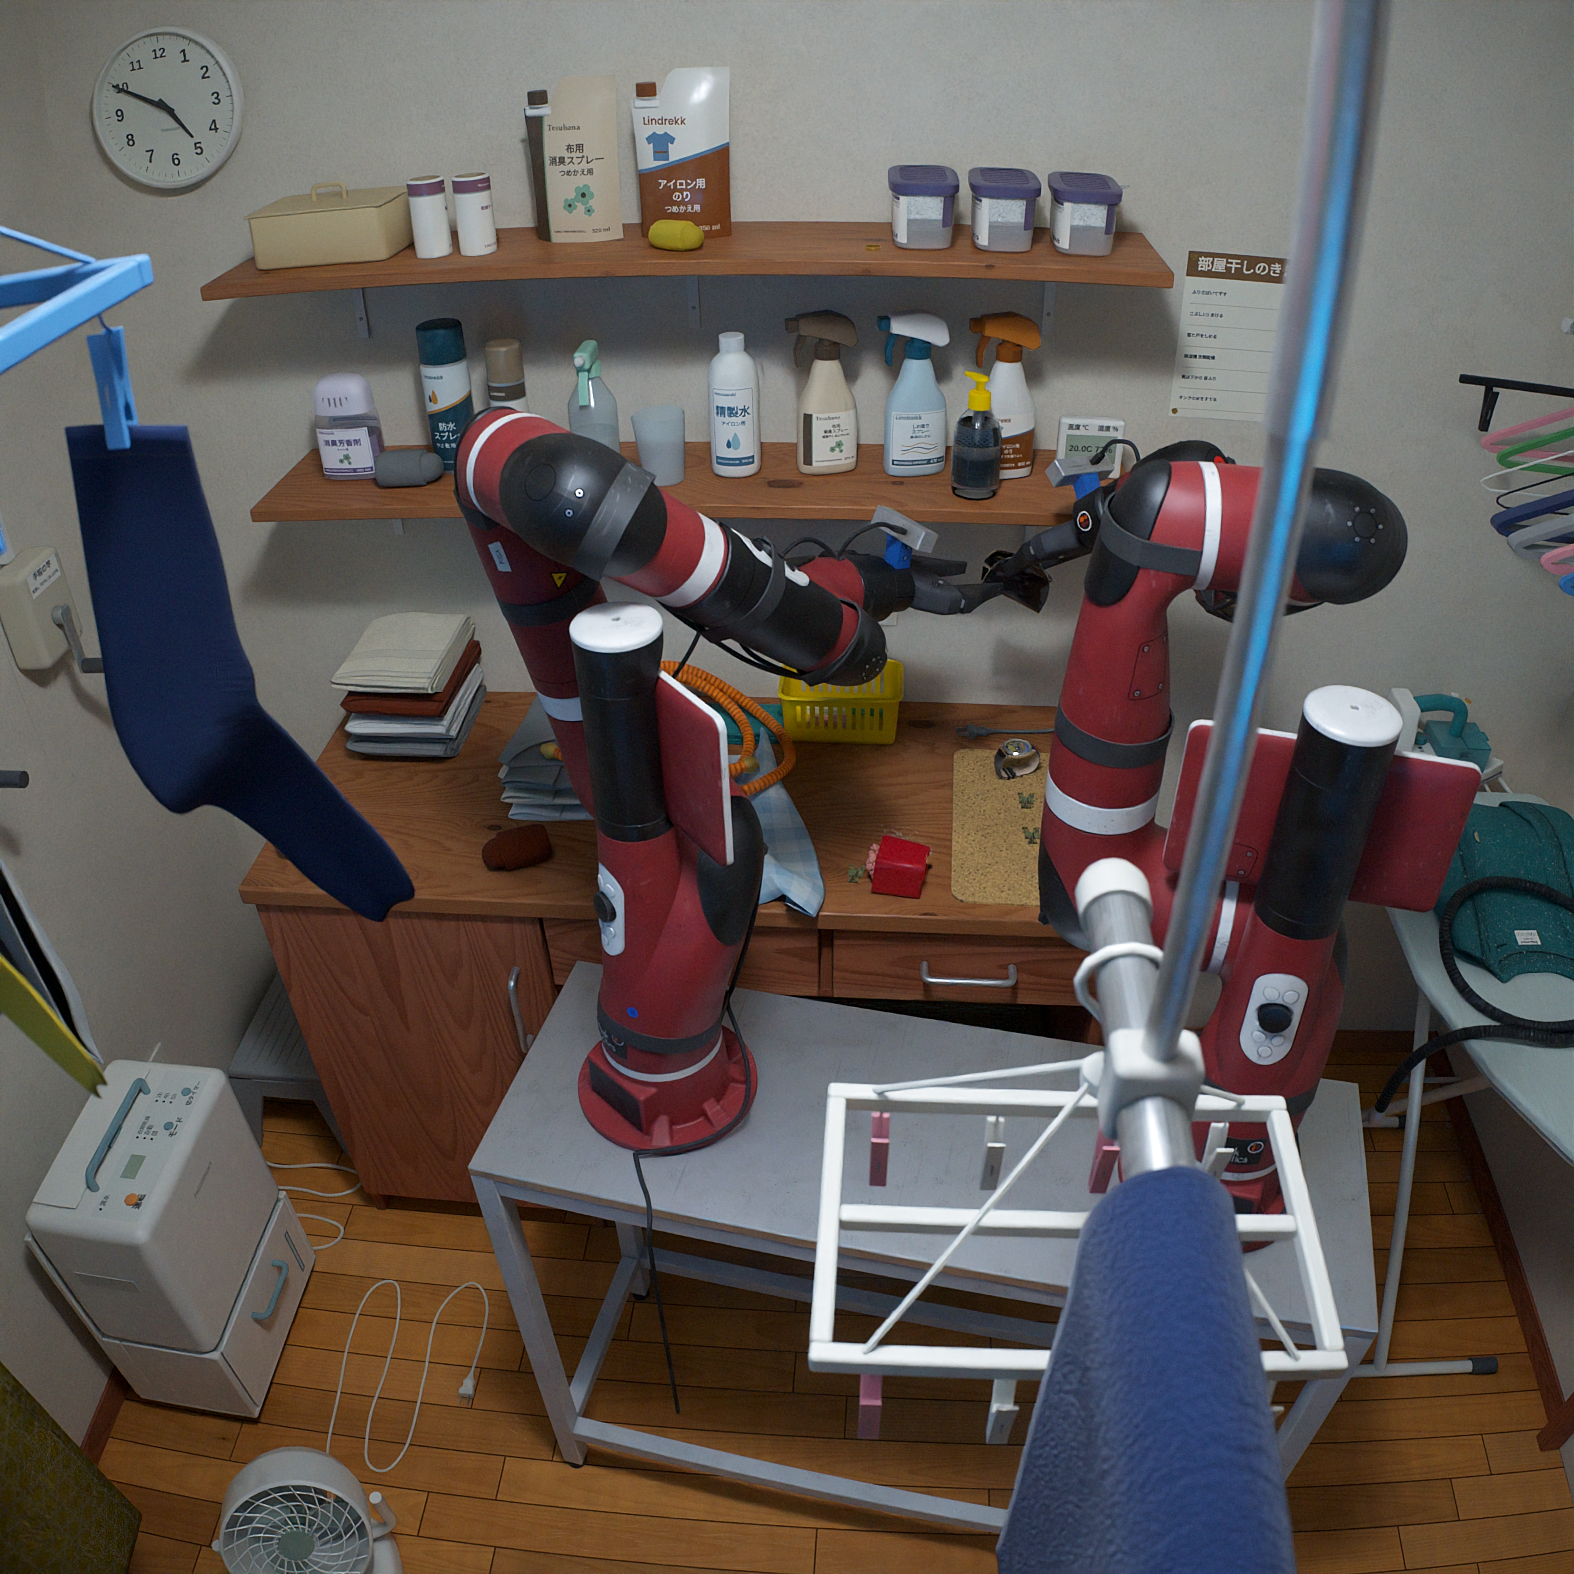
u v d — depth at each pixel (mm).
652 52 1493
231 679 689
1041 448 1799
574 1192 1363
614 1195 1357
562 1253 2176
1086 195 1403
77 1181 1617
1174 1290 444
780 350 1737
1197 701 2041
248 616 2063
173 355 1779
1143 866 1189
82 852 1850
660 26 1471
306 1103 2441
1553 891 1607
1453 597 1882
